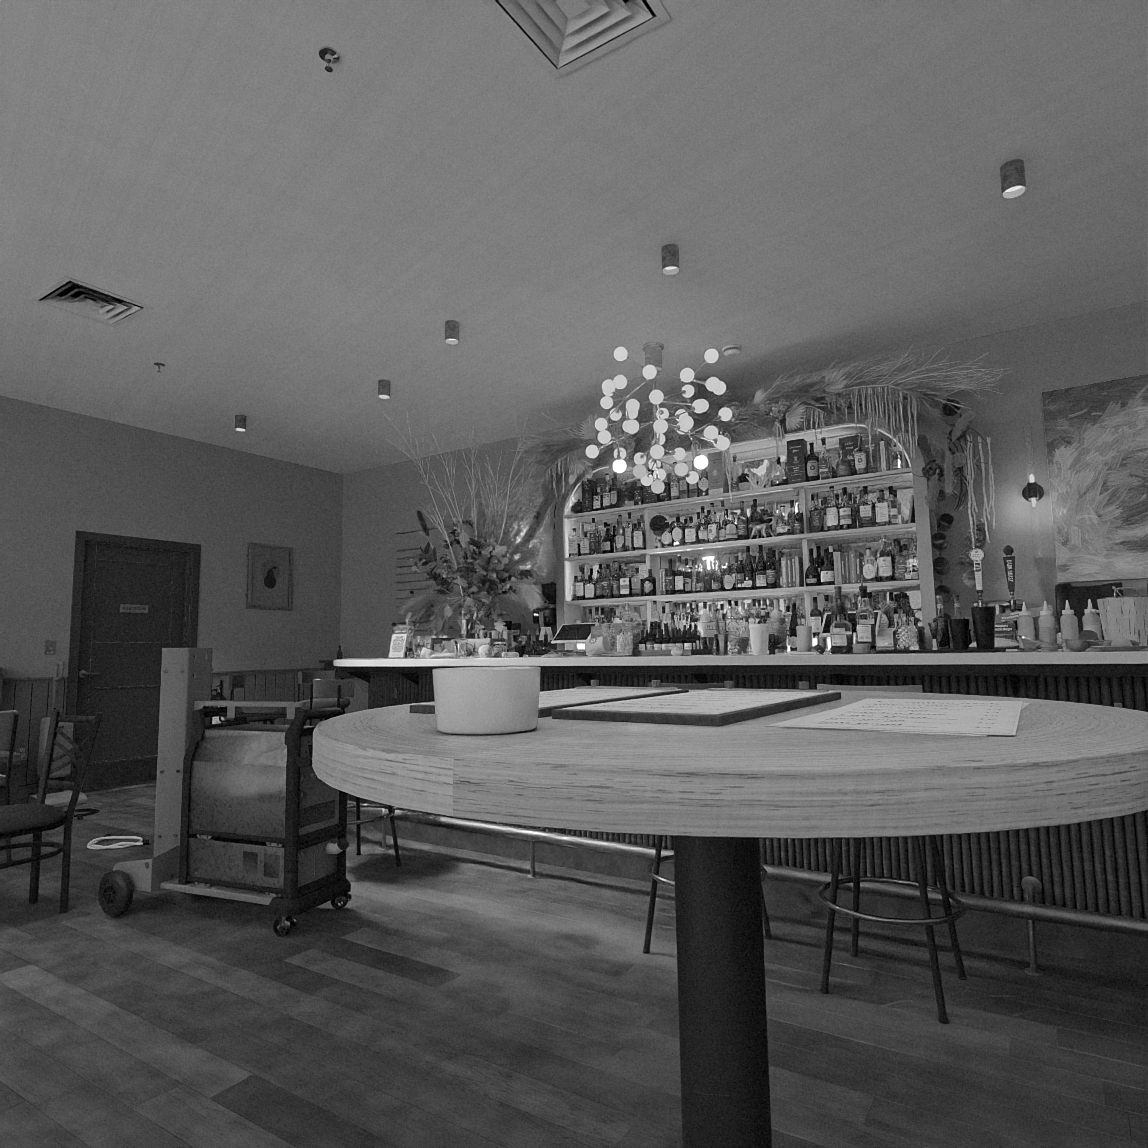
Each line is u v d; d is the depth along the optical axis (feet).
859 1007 7.521
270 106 9.150
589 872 12.249
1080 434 15.071
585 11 7.907
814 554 17.889
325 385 18.651
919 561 15.762
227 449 24.071
